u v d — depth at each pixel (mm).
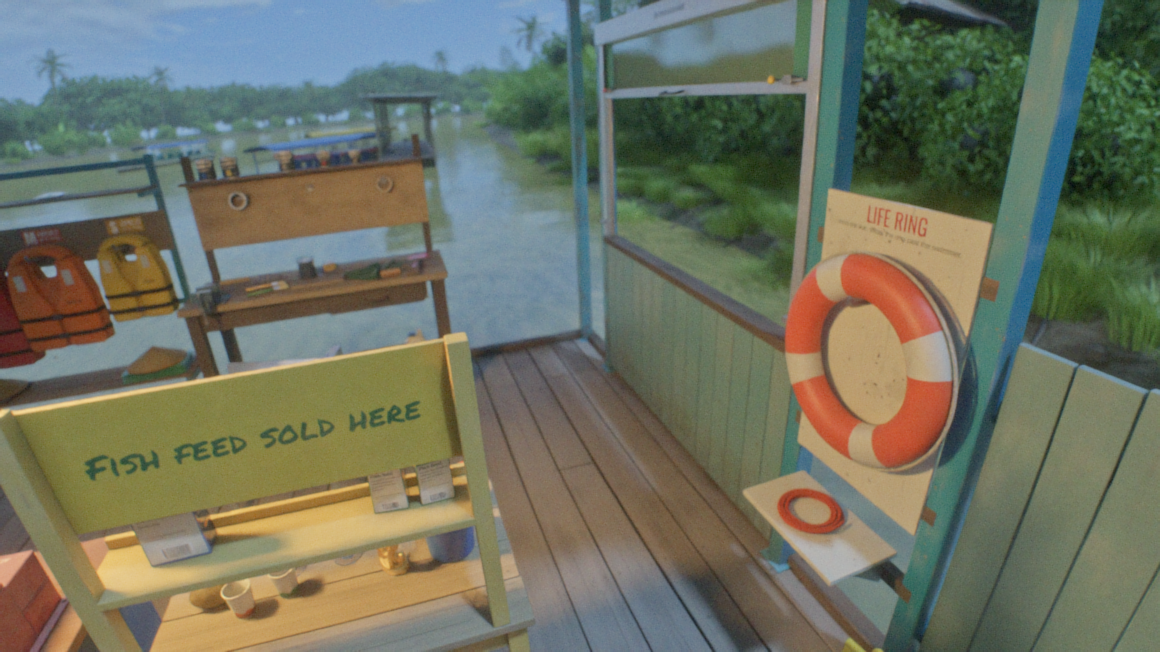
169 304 2995
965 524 1332
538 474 2771
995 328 1151
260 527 933
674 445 2961
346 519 954
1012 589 1222
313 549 885
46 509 701
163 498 785
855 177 8825
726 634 1865
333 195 3269
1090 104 5142
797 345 1665
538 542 2327
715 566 2163
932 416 1232
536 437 3081
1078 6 886
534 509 2530
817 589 1974
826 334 1677
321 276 3187
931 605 1475
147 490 772
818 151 1591
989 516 1263
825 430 1585
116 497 759
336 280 3036
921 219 1279
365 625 1075
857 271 1383
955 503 1313
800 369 1669
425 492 980
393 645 1032
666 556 2226
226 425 784
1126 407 950
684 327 2633
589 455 2942
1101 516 1015
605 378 3707
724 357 2323
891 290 1288
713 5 1893
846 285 1427
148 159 2839
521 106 27027
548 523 2438
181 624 1065
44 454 703
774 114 10489
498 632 1072
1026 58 5494
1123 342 3821
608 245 3434
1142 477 937
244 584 1102
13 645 886
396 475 950
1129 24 8291
